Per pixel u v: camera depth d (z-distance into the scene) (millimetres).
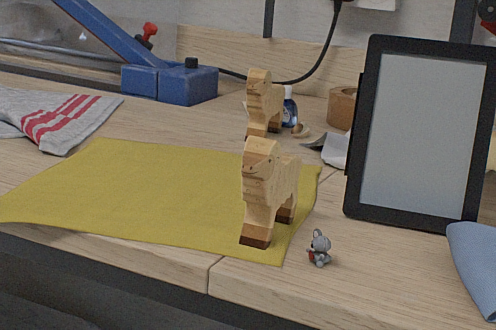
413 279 572
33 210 641
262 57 1247
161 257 581
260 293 548
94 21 1165
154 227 628
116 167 778
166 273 583
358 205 681
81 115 965
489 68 646
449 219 660
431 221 664
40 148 800
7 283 1721
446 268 597
